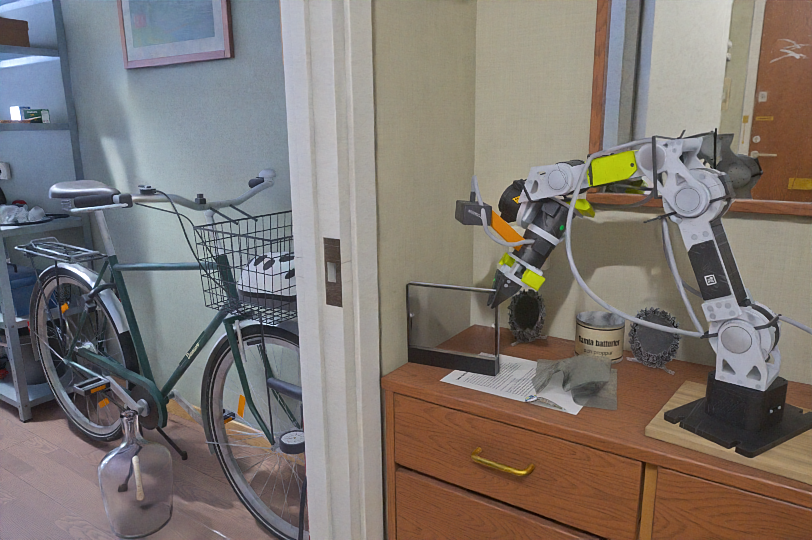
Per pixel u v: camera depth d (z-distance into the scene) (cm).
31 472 223.9
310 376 103.4
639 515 89.7
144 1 223.1
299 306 103.3
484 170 128.6
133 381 207.9
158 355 267.5
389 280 108.1
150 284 260.1
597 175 90.8
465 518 102.1
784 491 73.1
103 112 254.5
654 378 104.1
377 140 100.3
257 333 170.6
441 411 100.4
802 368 102.7
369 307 102.0
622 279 116.8
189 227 237.2
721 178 81.3
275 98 198.4
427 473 104.9
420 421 103.4
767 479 74.3
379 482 111.0
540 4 115.2
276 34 192.8
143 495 179.8
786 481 73.8
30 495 209.7
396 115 103.9
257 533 188.5
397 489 109.6
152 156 241.6
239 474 191.7
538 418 90.5
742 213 103.2
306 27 89.7
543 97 118.4
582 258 120.4
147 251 256.5
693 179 81.1
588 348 110.8
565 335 125.6
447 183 121.0
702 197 80.7
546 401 93.8
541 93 118.5
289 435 143.0
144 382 204.0
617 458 84.7
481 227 131.6
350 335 100.3
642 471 84.2
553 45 115.3
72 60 259.8
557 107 117.2
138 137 244.3
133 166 250.1
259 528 190.8
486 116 125.9
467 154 126.5
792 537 74.0
